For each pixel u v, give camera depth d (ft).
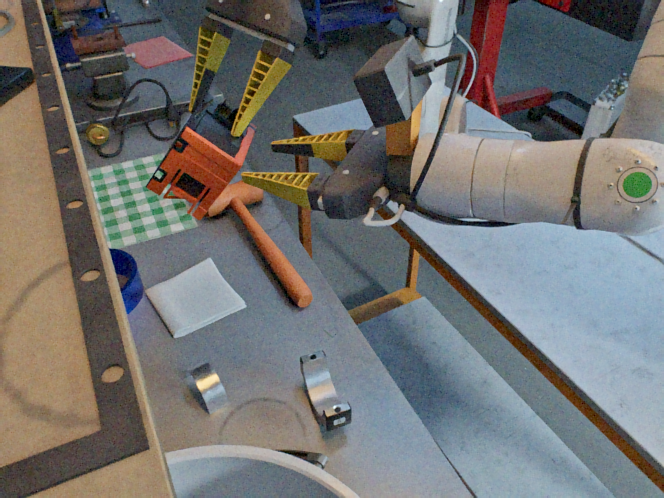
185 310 2.832
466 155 1.554
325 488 1.320
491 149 1.539
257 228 3.183
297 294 2.810
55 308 0.834
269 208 3.500
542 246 3.280
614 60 12.496
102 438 0.668
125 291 2.768
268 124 10.421
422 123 4.051
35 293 0.858
